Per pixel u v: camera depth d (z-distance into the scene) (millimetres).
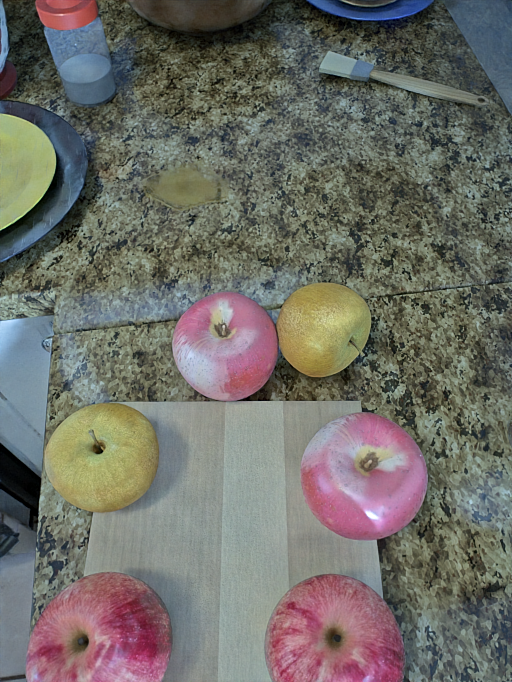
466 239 543
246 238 548
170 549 388
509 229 549
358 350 422
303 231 552
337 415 441
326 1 753
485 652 356
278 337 432
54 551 393
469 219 557
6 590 1220
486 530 396
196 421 440
